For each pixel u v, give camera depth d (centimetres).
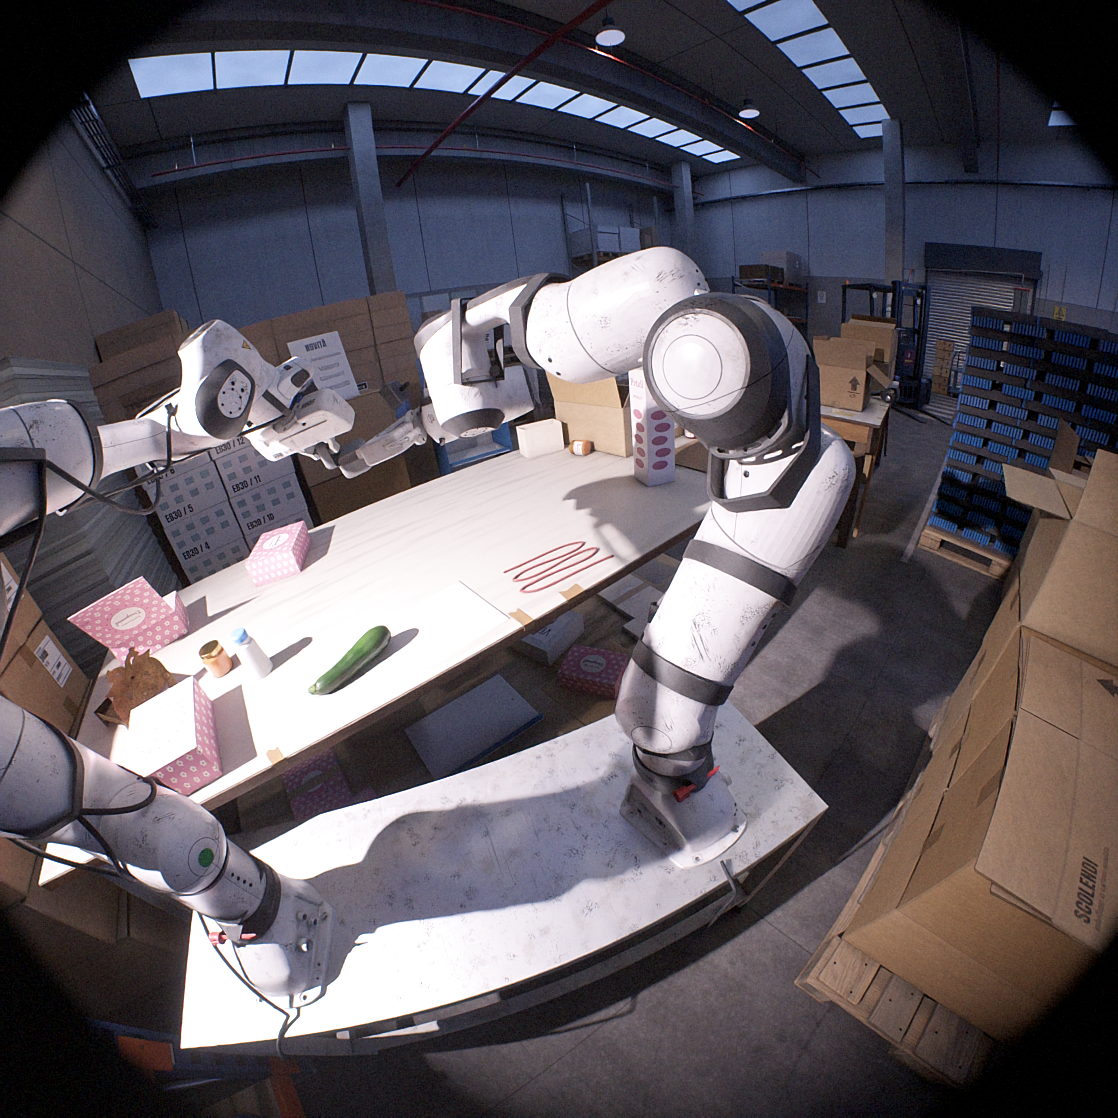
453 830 62.6
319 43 274.9
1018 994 32.0
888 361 246.5
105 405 148.3
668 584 205.4
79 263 192.1
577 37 350.4
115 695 55.3
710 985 76.0
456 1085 57.5
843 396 217.2
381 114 494.1
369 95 425.8
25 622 62.2
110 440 33.8
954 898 42.2
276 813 112.1
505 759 74.9
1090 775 37.3
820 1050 54.3
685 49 386.3
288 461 200.7
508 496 139.4
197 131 343.1
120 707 55.9
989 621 165.1
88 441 25.2
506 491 143.4
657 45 380.8
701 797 54.9
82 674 81.1
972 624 166.7
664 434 126.7
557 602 87.9
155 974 51.0
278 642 84.2
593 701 149.7
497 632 81.7
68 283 173.9
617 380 695.5
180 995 56.0
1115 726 41.4
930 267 677.4
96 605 63.1
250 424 54.1
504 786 69.9
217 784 51.8
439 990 39.7
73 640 98.0
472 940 46.3
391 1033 58.0
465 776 72.1
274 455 64.4
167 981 53.4
